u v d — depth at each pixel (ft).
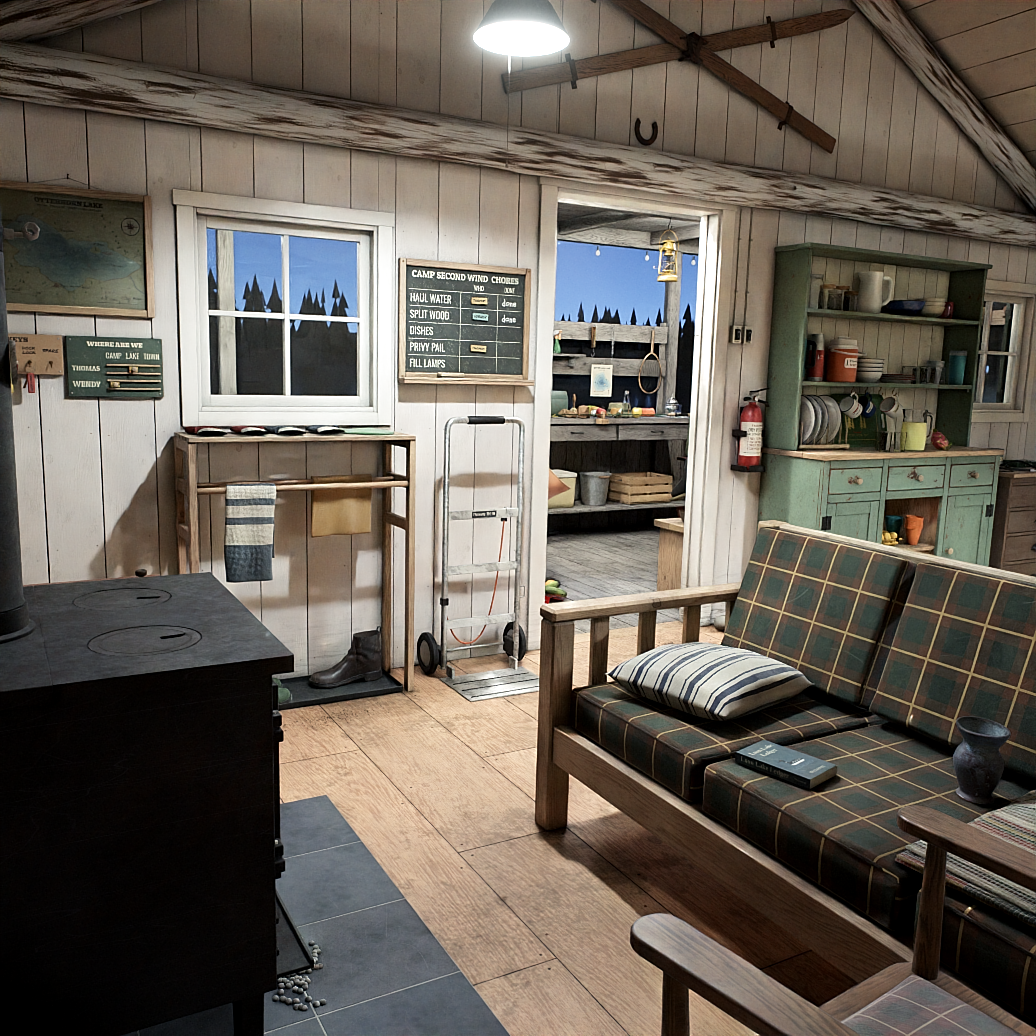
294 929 5.637
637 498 23.281
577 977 6.330
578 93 12.691
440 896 7.250
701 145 13.803
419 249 11.940
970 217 16.187
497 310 12.558
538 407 13.080
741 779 6.352
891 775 6.470
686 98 13.552
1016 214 16.884
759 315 14.841
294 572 11.792
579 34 12.563
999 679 6.543
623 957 6.560
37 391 10.094
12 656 4.675
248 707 4.802
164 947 4.781
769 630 8.379
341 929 6.770
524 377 12.877
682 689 7.370
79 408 10.316
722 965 3.141
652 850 8.037
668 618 15.645
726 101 13.899
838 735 7.161
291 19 10.766
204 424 10.948
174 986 4.839
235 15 10.473
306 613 11.952
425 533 12.595
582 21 12.555
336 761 9.657
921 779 6.415
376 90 11.363
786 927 5.790
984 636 6.717
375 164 11.495
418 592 12.679
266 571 10.672
